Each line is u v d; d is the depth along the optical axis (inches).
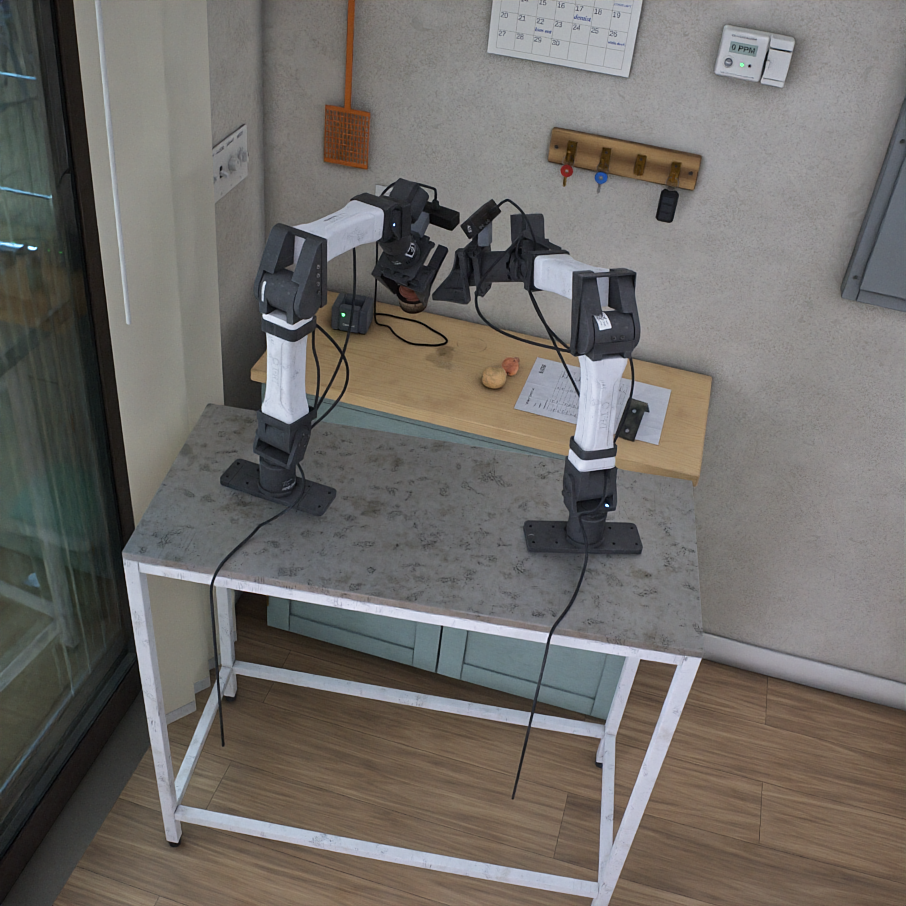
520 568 66.73
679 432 81.14
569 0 74.00
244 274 91.05
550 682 95.68
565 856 88.14
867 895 86.96
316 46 81.79
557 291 66.45
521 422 80.39
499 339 89.96
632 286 62.01
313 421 77.43
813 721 102.07
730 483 94.62
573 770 95.34
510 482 73.65
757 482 93.72
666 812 92.43
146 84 62.28
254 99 84.10
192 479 70.97
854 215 77.39
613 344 61.60
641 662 106.65
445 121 82.44
